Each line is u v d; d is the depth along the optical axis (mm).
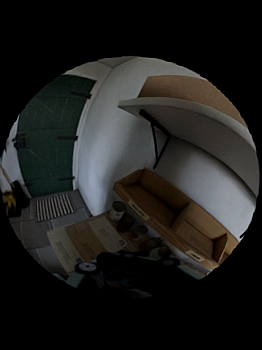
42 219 639
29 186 667
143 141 368
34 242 301
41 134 534
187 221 256
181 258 264
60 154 908
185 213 208
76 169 1225
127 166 462
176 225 186
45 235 498
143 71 215
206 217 202
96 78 436
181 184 283
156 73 180
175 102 72
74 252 198
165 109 95
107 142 565
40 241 380
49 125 560
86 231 320
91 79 422
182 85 61
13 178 377
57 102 426
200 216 220
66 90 367
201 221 215
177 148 272
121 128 451
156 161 326
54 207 912
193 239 174
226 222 141
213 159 186
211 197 202
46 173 865
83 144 961
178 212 285
